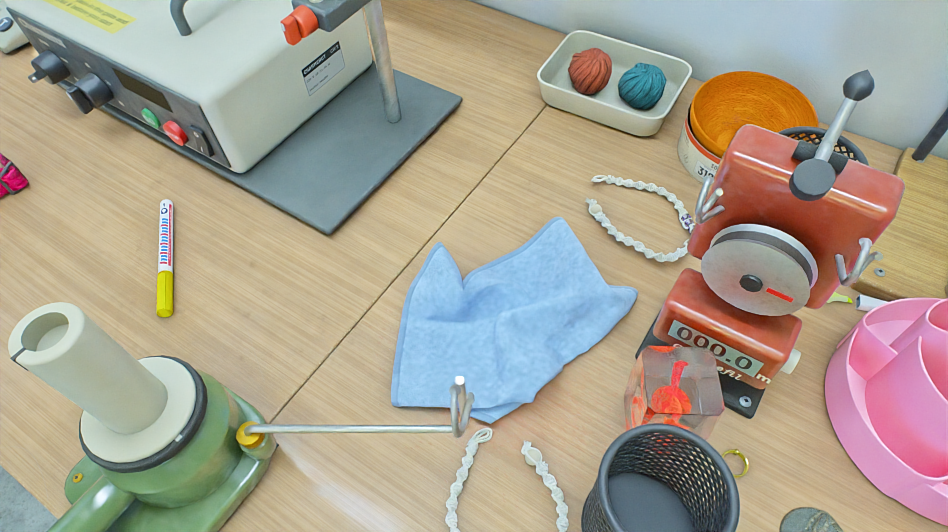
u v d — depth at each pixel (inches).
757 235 14.98
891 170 24.73
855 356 19.21
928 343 16.64
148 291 22.50
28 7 25.29
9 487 52.42
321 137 26.13
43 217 24.75
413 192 24.89
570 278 20.54
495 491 18.00
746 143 14.88
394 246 23.33
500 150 26.11
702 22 26.52
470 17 31.76
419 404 19.19
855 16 23.04
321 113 27.01
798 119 24.47
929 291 20.62
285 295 22.21
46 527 50.44
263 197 24.39
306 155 25.53
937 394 15.77
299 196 24.22
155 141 27.12
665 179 24.85
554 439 18.84
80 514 15.76
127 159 26.52
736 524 13.59
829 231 14.66
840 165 13.89
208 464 16.54
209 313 21.87
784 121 24.96
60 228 24.39
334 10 19.77
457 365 19.96
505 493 17.96
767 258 14.75
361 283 22.40
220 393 17.39
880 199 13.74
